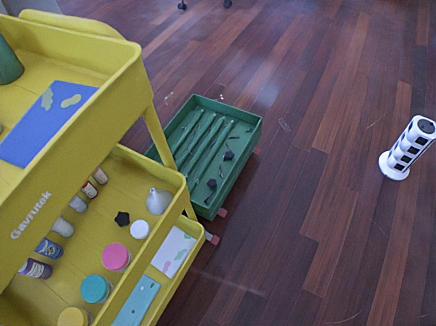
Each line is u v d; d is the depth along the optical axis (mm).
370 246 895
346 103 1266
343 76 1373
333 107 1255
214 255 926
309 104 1272
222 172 940
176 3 1932
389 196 991
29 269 435
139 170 619
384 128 1172
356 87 1324
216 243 897
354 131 1172
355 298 807
